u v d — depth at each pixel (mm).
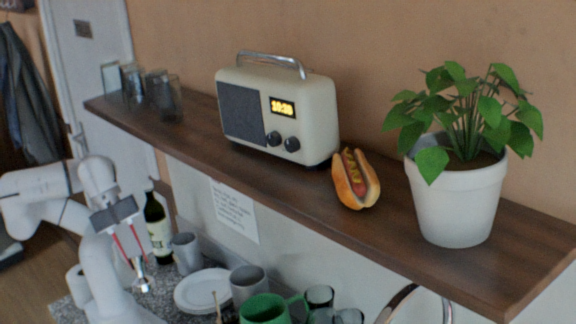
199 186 1678
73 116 2511
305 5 1100
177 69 1572
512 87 733
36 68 2477
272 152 1062
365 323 1337
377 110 1081
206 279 1678
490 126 732
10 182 1214
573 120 807
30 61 2481
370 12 993
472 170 785
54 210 1391
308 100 956
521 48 819
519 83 846
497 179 756
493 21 832
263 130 1044
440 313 1135
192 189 1722
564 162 846
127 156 2169
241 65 1083
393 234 846
